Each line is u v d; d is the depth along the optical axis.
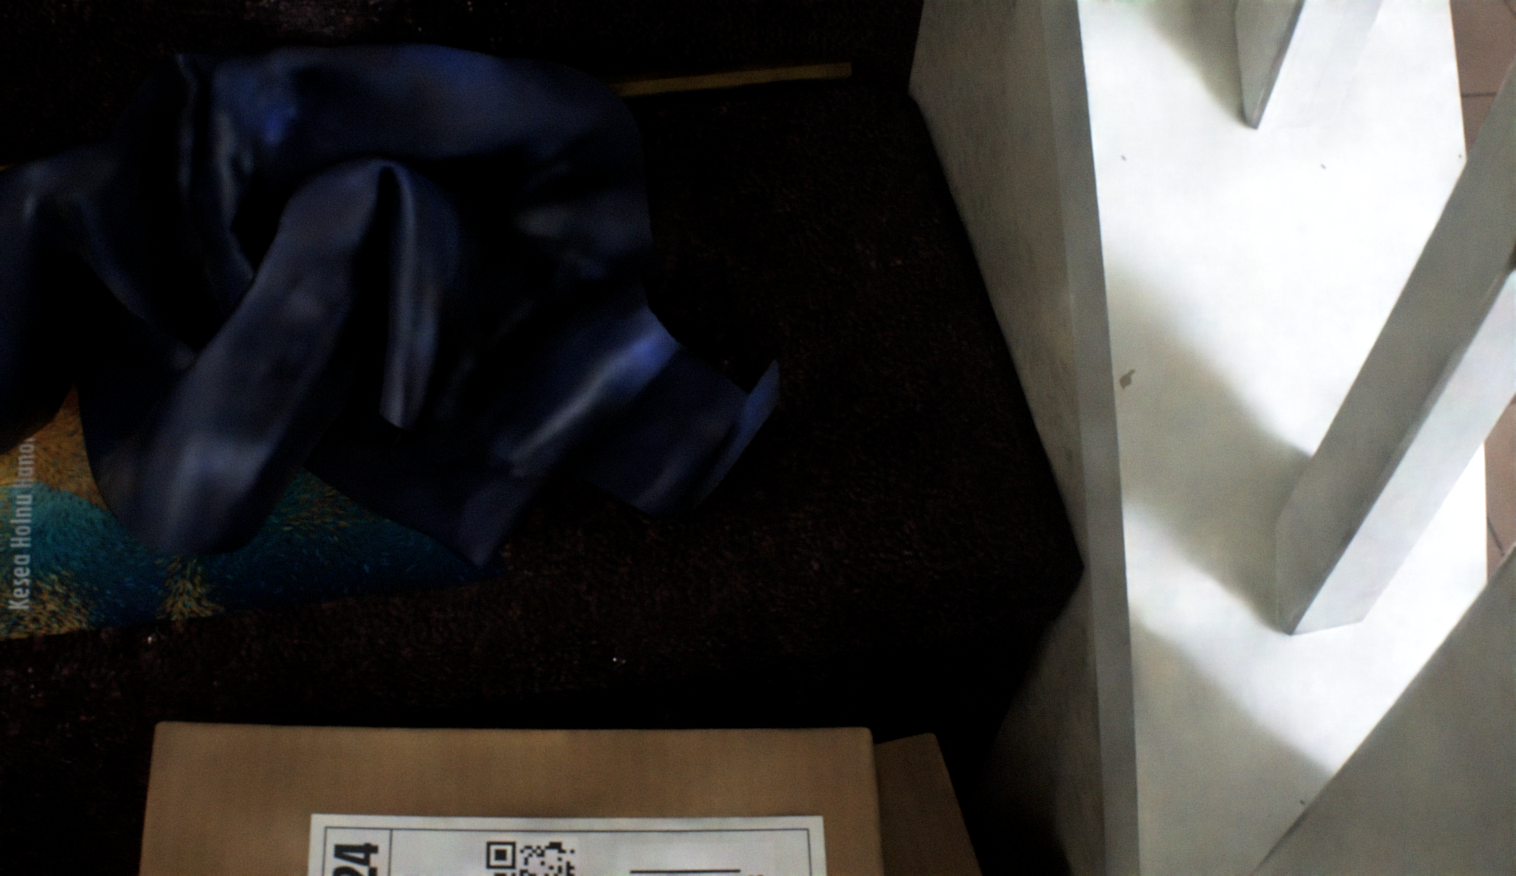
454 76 0.566
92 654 0.516
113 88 0.615
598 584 0.545
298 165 0.560
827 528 0.562
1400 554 0.475
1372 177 0.498
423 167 0.567
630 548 0.553
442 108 0.562
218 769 0.491
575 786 0.498
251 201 0.526
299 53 0.535
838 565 0.554
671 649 0.542
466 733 0.505
